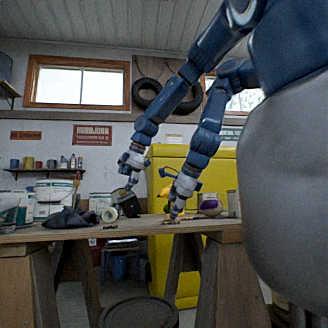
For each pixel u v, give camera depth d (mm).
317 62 189
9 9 2636
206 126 522
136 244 1972
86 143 3006
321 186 184
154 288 1363
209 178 1615
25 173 2791
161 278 1370
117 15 2833
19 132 2881
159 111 633
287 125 207
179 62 3543
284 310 1016
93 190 2895
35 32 3060
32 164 2716
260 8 230
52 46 3225
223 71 617
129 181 659
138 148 664
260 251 242
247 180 267
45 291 515
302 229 197
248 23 261
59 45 3248
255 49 244
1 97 2938
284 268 213
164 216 889
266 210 235
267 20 213
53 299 543
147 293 1630
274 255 223
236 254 557
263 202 239
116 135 3108
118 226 581
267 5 219
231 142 3407
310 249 189
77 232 489
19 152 2831
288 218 210
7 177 2743
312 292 190
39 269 512
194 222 620
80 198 2845
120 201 835
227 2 318
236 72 597
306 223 194
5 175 2744
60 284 1855
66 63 3230
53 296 547
